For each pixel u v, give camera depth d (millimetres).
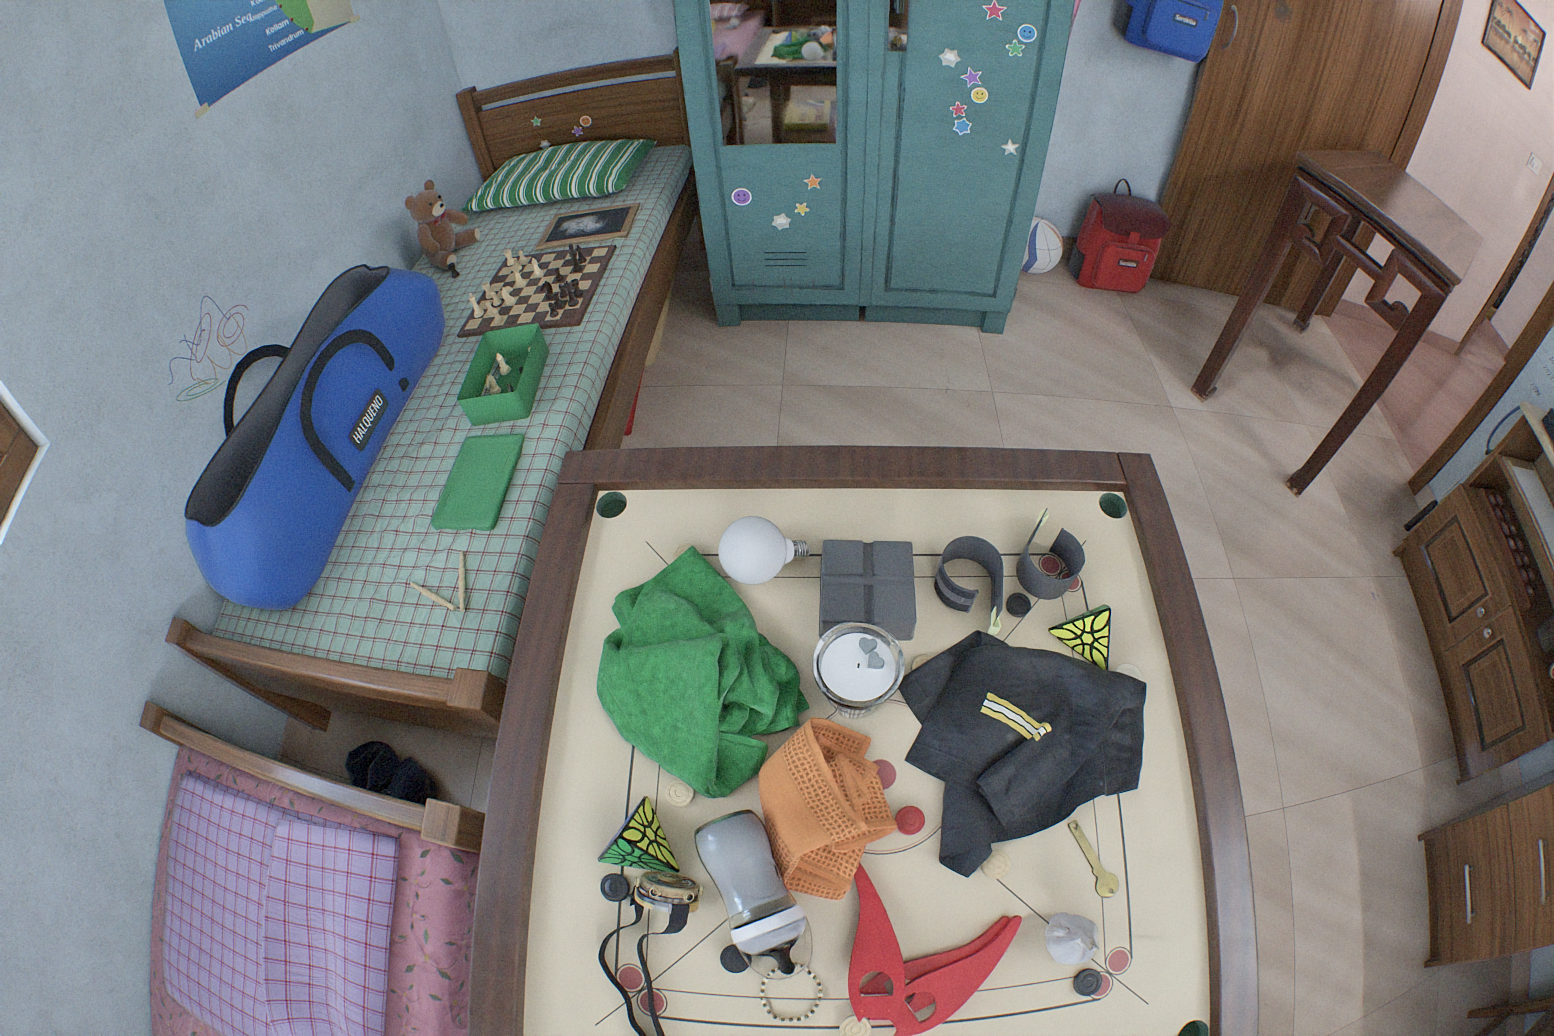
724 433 1621
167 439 749
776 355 1783
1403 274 876
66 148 302
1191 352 1811
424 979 567
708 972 509
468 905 657
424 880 644
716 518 796
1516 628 806
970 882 552
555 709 660
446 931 612
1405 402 1738
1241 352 1827
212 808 634
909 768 621
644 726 618
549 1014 474
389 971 566
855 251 1586
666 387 1724
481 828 670
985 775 586
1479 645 943
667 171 1636
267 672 775
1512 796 674
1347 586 1309
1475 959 534
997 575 709
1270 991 802
